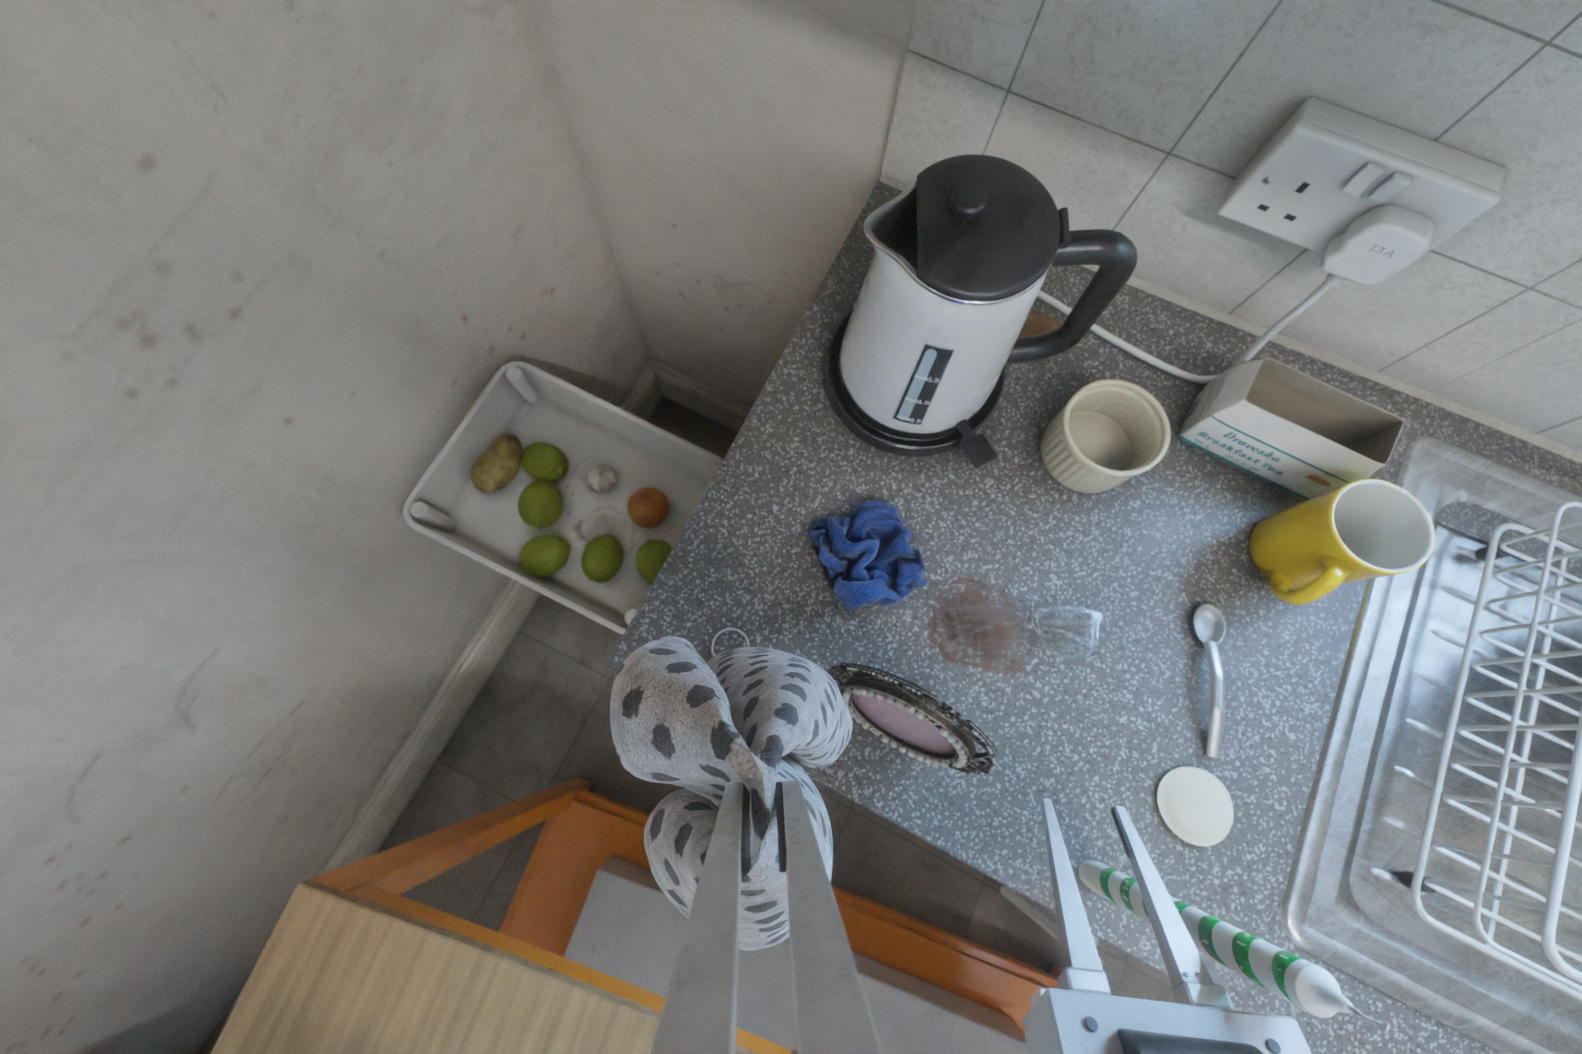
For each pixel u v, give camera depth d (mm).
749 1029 1095
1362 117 500
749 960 1120
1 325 488
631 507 958
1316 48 481
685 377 1517
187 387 623
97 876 788
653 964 1115
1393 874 574
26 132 455
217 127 555
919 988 1158
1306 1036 538
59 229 493
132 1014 953
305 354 715
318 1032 558
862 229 725
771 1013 1102
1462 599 636
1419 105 483
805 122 739
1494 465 665
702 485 1017
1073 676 604
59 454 557
